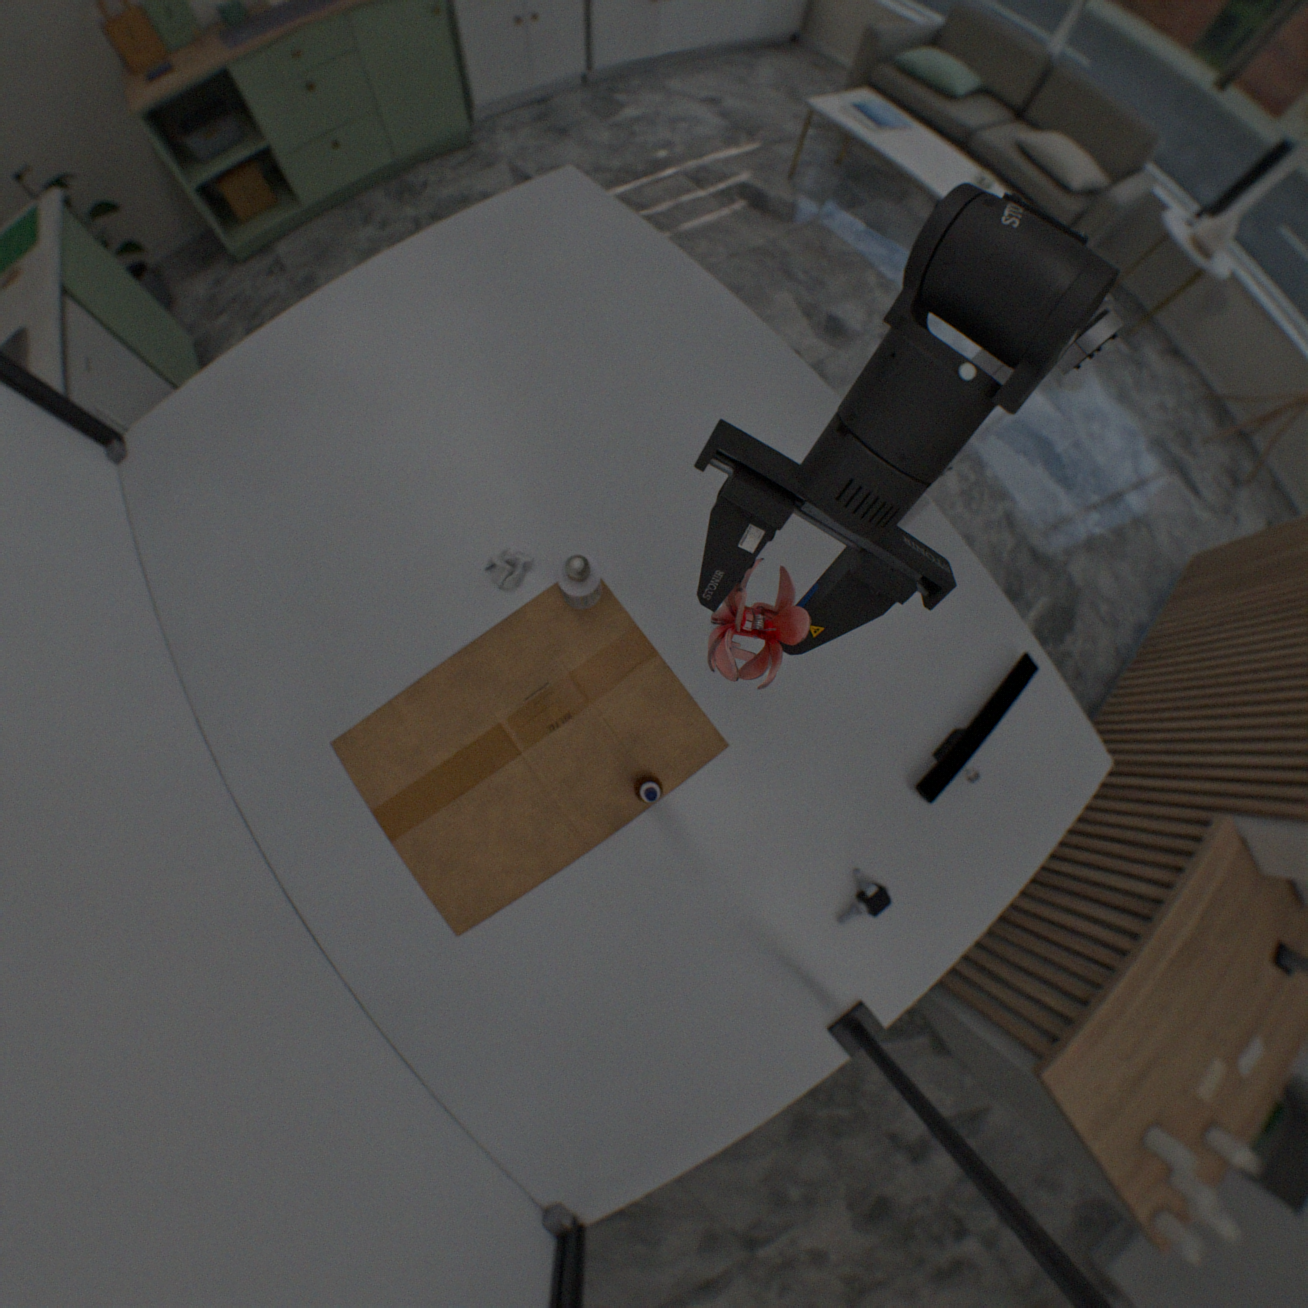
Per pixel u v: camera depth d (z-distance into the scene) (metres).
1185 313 1.806
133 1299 0.121
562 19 1.875
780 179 2.080
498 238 0.839
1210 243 1.337
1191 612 1.243
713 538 0.272
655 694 0.625
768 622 0.300
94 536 0.580
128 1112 0.204
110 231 1.683
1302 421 1.490
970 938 0.533
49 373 0.711
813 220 1.996
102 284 1.087
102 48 1.088
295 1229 0.225
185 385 0.760
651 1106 0.479
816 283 1.877
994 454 1.677
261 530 0.683
